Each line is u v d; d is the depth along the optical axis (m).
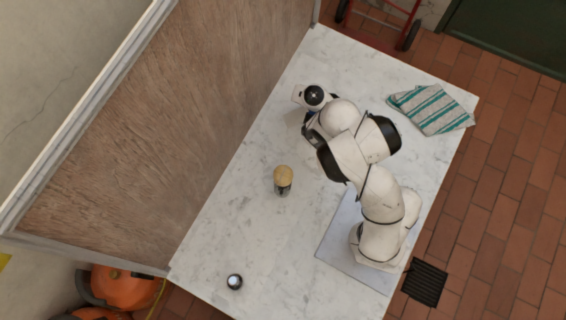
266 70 1.592
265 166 1.730
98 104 0.695
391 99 1.802
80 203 0.829
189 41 0.924
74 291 2.019
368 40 2.787
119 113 0.804
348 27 2.814
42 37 1.156
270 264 1.618
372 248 1.248
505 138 2.604
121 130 0.839
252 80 1.486
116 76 0.705
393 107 1.806
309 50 1.888
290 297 1.585
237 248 1.634
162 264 1.545
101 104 0.703
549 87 2.706
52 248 0.784
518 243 2.422
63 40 1.232
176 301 2.318
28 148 1.296
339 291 1.593
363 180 1.084
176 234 1.526
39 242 0.728
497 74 2.730
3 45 1.055
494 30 2.595
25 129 1.249
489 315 2.310
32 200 0.657
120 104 0.792
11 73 1.114
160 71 0.870
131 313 2.299
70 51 1.278
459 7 2.536
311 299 1.584
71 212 0.815
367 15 2.851
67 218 0.812
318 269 1.615
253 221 1.665
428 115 1.768
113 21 1.402
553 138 2.607
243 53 1.273
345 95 1.825
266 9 1.279
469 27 2.665
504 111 2.658
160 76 0.879
